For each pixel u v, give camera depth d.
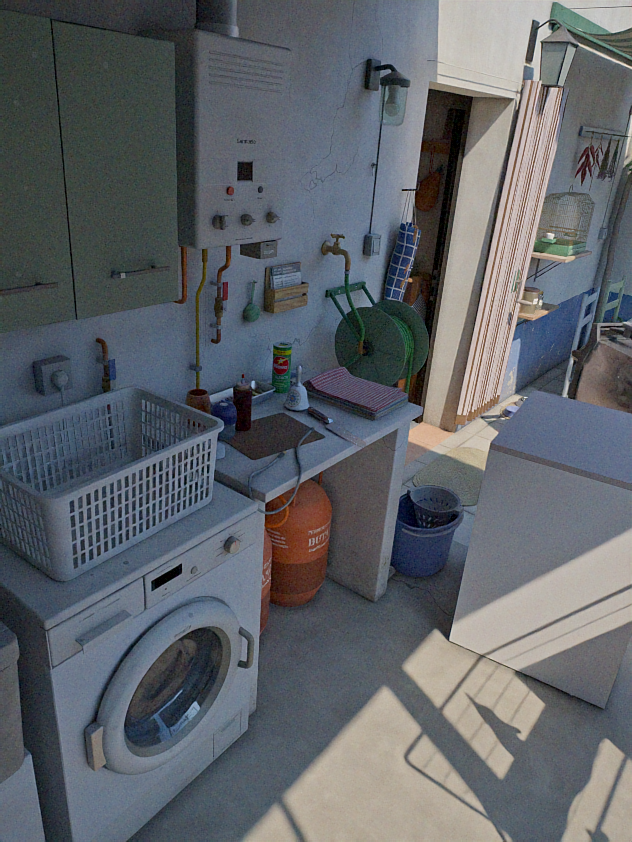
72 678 1.334
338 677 2.247
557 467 2.001
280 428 2.047
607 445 2.135
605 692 2.171
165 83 1.391
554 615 2.175
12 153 1.186
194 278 2.000
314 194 2.328
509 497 2.118
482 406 4.234
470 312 3.857
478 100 3.474
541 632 2.222
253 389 2.298
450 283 3.883
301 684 2.207
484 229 3.658
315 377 2.309
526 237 3.894
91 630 1.326
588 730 2.118
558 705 2.204
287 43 2.003
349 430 2.075
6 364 1.601
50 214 1.279
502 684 2.271
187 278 1.978
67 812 1.464
